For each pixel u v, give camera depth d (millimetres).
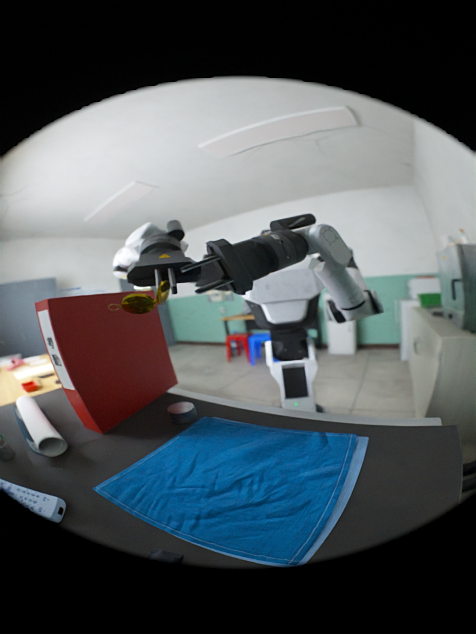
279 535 107
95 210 2151
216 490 197
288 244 371
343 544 73
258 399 1887
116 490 181
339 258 407
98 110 433
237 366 2891
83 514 113
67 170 1090
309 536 98
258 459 259
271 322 769
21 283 1995
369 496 145
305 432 313
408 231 2185
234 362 3080
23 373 1018
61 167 1003
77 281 3062
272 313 744
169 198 2316
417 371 1377
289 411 420
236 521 137
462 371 717
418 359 1385
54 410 423
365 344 2879
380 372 2039
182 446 303
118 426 370
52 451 243
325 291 2993
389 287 2537
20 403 363
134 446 302
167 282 351
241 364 2957
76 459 242
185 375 2725
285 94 529
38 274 2513
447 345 748
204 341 4376
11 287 1883
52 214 1842
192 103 616
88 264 3196
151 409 448
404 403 1368
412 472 160
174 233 447
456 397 740
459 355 720
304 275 670
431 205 1599
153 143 1085
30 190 1129
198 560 65
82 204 1877
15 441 246
